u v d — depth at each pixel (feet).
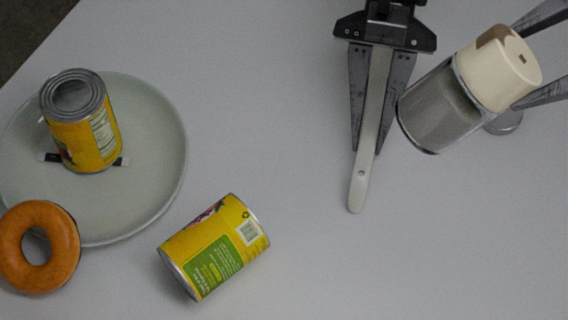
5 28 7.292
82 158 3.395
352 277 3.336
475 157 3.540
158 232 3.429
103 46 3.799
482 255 3.364
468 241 3.389
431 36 3.230
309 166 3.537
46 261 3.387
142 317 3.286
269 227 3.429
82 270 3.368
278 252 3.384
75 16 3.868
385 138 3.430
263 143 3.585
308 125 3.616
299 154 3.561
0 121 3.651
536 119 3.608
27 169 3.521
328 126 3.613
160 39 3.808
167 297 3.317
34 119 3.597
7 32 7.275
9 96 3.701
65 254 3.207
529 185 3.484
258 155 3.562
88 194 3.474
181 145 3.508
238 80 3.714
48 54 3.786
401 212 3.445
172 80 3.720
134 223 3.389
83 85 3.293
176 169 3.478
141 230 3.434
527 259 3.354
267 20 3.840
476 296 3.296
